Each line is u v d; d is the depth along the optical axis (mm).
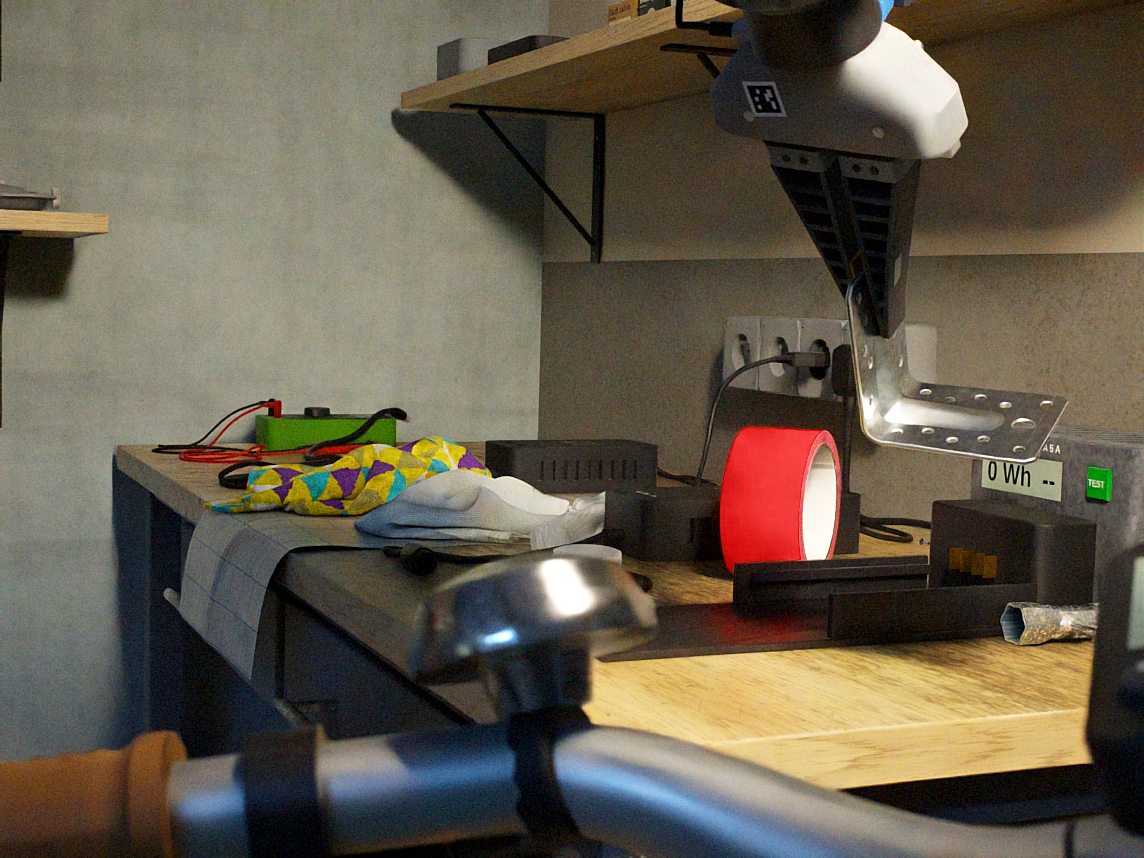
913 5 1325
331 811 323
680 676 922
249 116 2212
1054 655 1005
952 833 297
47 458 2150
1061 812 919
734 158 1875
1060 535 1069
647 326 2082
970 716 851
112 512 2188
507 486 1457
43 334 2134
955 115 754
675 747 325
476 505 1377
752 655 982
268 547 1352
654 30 1508
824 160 804
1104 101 1325
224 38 2191
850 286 836
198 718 2256
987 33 1452
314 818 319
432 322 2337
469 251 2349
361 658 1241
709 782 317
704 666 949
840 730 817
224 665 2264
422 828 326
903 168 784
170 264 2189
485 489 1392
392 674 1182
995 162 1451
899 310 865
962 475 1498
